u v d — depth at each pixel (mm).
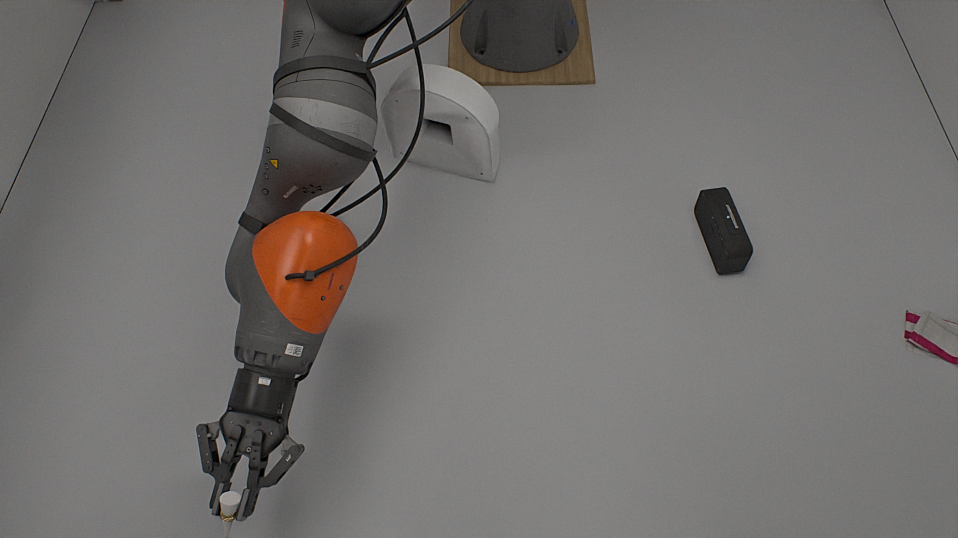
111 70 1424
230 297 1142
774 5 1511
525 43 1352
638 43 1452
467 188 1256
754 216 1217
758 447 1003
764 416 1027
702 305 1126
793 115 1341
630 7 1512
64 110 1366
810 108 1350
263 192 926
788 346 1086
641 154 1294
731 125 1329
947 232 1196
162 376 1070
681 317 1115
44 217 1230
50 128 1342
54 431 1026
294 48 919
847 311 1117
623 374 1064
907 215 1215
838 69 1406
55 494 978
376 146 1310
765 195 1241
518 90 1384
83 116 1358
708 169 1273
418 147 1236
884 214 1217
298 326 859
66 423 1032
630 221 1214
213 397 1051
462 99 1101
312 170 888
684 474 984
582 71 1393
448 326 1110
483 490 975
